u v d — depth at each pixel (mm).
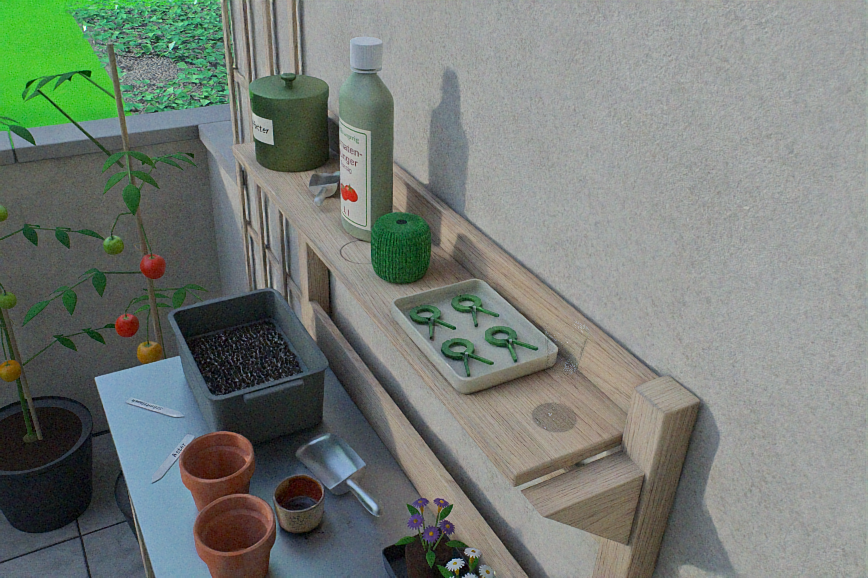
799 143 593
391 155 1036
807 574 678
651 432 741
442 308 950
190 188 2368
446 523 1087
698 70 661
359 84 997
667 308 757
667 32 682
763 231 639
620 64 740
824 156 577
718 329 706
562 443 767
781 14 582
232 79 1860
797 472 663
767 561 716
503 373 829
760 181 631
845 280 584
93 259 2325
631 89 735
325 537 1209
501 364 861
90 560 2185
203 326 1519
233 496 1144
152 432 1386
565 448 761
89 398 2534
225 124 2273
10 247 2193
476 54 951
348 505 1265
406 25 1088
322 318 1550
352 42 980
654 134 722
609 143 778
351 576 1151
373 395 1384
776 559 705
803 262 613
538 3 827
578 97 804
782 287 635
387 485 1306
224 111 2363
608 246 814
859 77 541
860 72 539
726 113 646
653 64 704
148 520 1221
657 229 746
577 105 808
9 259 2207
